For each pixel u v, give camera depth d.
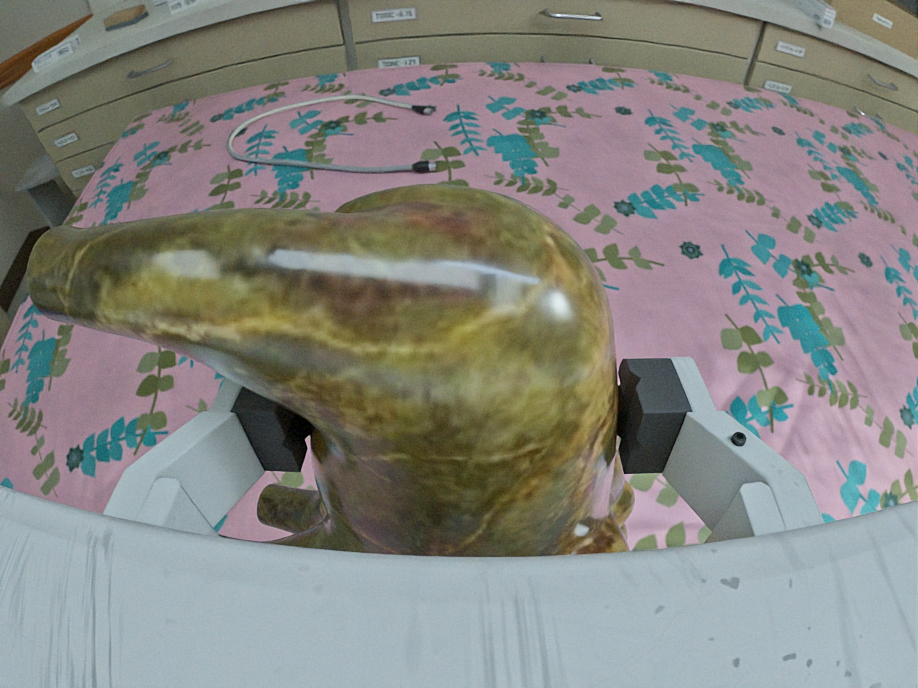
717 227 0.545
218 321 0.058
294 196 0.592
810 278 0.502
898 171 0.658
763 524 0.059
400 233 0.062
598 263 0.514
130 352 0.472
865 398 0.411
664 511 0.371
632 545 0.358
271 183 0.611
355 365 0.062
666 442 0.085
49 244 0.060
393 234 0.062
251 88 0.784
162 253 0.056
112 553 0.050
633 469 0.090
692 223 0.548
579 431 0.074
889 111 0.828
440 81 0.744
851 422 0.398
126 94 0.799
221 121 0.723
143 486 0.068
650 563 0.050
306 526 0.155
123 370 0.460
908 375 0.422
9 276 1.500
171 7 0.684
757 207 0.569
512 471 0.072
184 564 0.050
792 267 0.511
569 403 0.070
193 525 0.071
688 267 0.510
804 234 0.543
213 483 0.083
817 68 0.782
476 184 0.588
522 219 0.068
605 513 0.097
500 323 0.062
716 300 0.485
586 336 0.068
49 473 0.393
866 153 0.678
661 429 0.082
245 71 0.820
